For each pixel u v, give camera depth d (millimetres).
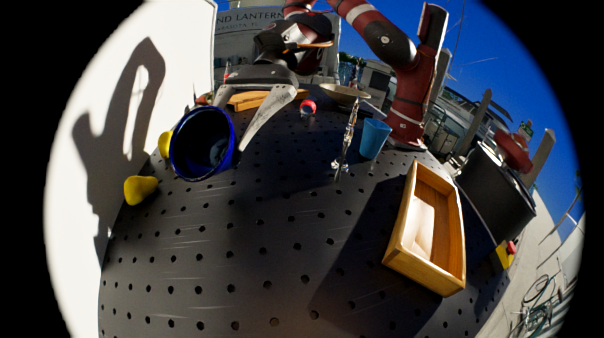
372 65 1648
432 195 384
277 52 189
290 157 401
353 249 272
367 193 359
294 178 355
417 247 276
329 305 213
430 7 143
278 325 187
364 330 194
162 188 290
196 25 325
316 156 417
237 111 574
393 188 386
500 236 508
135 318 127
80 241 83
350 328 195
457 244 258
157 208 257
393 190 381
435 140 2541
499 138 479
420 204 351
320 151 435
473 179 617
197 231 248
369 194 358
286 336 180
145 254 197
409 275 239
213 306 184
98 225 146
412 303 221
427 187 403
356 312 210
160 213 252
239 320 181
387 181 399
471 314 202
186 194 291
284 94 189
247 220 277
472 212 402
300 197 324
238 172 347
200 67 604
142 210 246
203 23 375
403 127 526
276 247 256
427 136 2536
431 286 226
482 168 546
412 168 371
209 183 317
